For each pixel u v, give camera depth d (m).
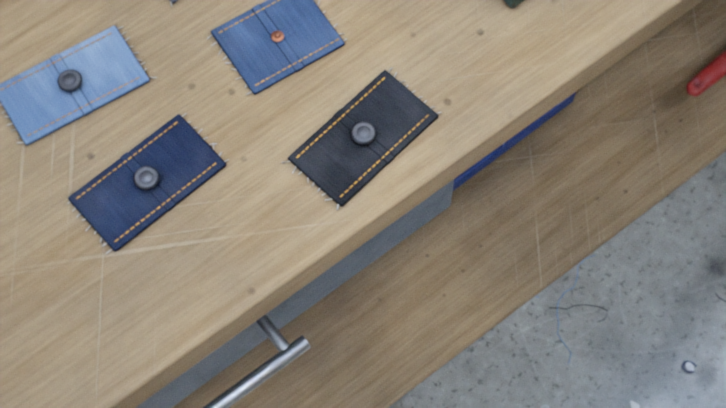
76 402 0.856
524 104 0.939
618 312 1.832
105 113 0.935
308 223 0.904
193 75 0.947
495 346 1.813
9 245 0.897
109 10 0.967
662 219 1.885
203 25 0.962
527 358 1.807
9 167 0.919
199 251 0.896
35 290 0.885
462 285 1.633
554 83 0.945
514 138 1.676
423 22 0.964
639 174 1.691
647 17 0.966
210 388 1.583
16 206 0.908
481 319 1.617
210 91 0.942
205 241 0.899
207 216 0.906
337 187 0.910
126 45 0.952
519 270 1.641
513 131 0.954
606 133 1.712
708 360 1.807
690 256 1.864
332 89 0.943
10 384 0.861
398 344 1.604
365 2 0.970
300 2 0.966
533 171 1.692
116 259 0.894
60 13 0.966
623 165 1.695
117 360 0.867
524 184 1.685
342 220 0.905
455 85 0.945
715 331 1.822
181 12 0.966
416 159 0.922
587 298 1.840
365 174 0.914
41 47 0.955
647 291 1.844
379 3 0.970
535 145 1.706
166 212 0.905
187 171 0.914
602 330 1.822
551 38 0.959
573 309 1.834
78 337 0.873
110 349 0.870
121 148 0.925
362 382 1.586
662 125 1.717
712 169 1.915
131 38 0.958
